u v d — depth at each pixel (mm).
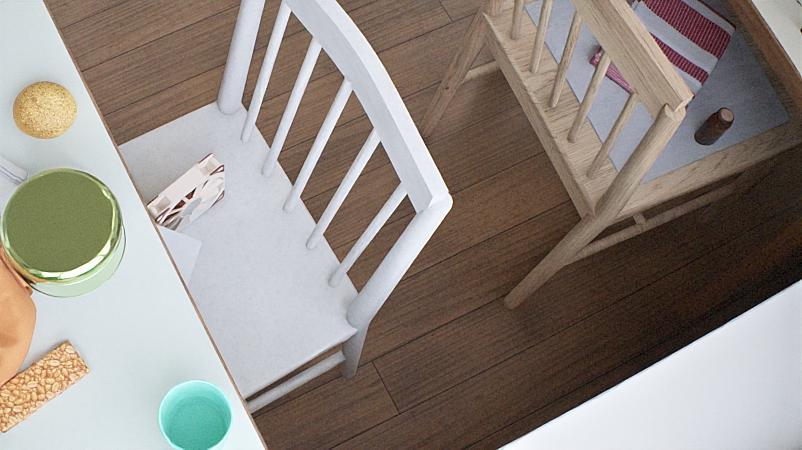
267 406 1968
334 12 1195
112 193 1210
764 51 1445
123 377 1221
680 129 1625
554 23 1668
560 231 2062
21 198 1198
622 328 2014
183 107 2118
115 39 2156
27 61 1322
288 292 1550
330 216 1457
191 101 2122
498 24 1669
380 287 1386
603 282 2037
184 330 1236
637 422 1187
